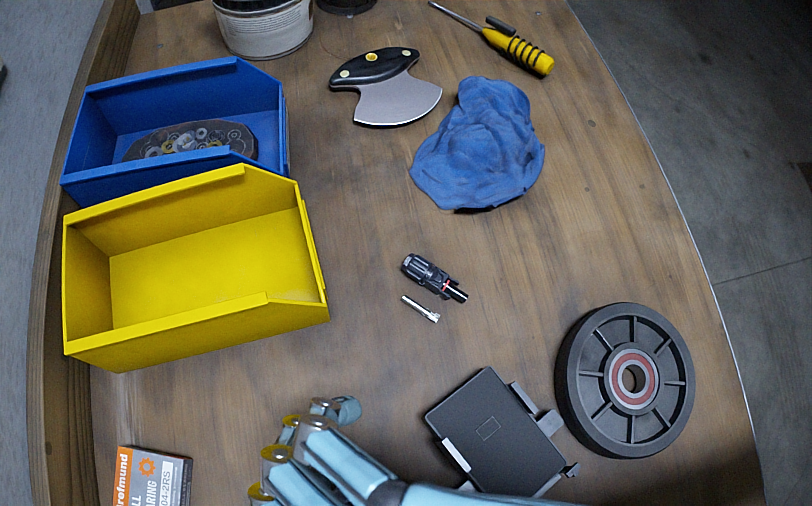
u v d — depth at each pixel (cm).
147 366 32.8
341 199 40.3
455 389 34.9
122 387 32.1
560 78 49.4
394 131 43.8
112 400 31.5
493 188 41.9
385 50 45.4
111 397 31.6
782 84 205.9
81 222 29.9
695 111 179.5
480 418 32.0
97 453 29.7
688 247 42.2
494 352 36.3
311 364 34.6
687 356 35.1
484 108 42.8
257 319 30.4
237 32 42.2
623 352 35.2
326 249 38.4
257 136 41.8
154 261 36.0
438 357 35.7
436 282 36.6
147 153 38.3
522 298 38.3
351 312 36.5
